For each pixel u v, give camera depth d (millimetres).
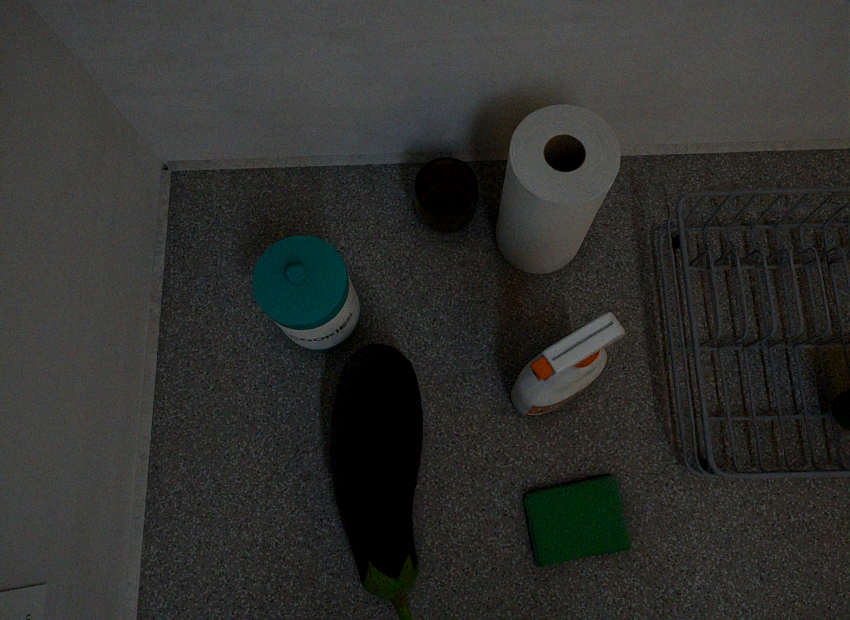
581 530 849
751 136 975
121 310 866
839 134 975
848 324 921
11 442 639
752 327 924
